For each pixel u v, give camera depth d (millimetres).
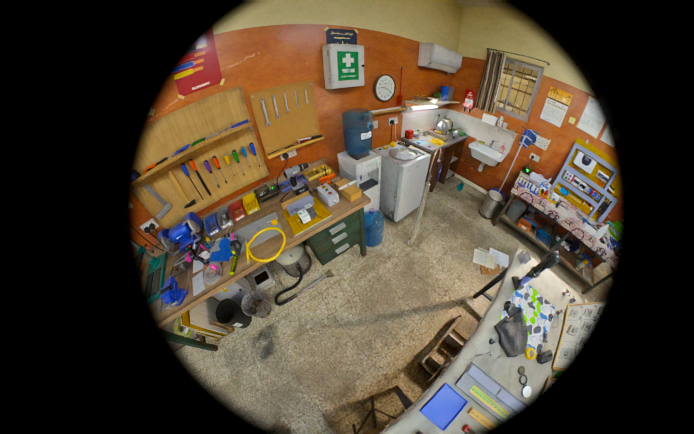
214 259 827
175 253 758
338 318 1376
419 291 1577
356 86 1250
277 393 825
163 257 735
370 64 1284
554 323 569
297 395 846
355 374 1027
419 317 1389
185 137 661
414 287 1610
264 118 1006
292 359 1063
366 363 1099
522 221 1939
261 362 990
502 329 602
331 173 1479
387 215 2273
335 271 1726
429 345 1197
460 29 1566
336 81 1104
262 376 902
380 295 1553
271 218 1115
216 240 931
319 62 1017
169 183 691
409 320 1373
